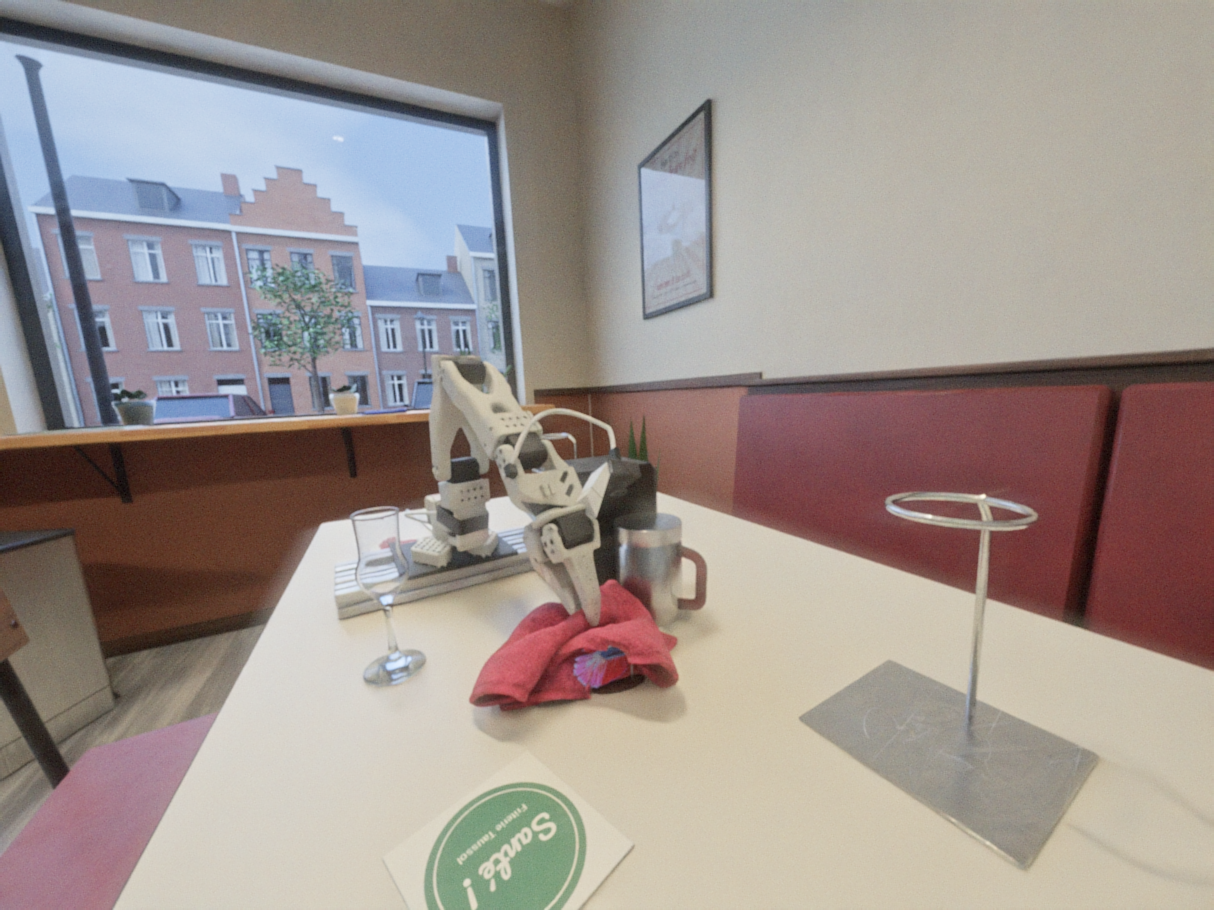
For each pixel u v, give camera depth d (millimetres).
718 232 1524
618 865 221
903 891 204
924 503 900
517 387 2575
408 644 434
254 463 1964
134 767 648
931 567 891
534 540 381
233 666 1725
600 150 2192
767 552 626
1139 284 702
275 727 330
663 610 438
